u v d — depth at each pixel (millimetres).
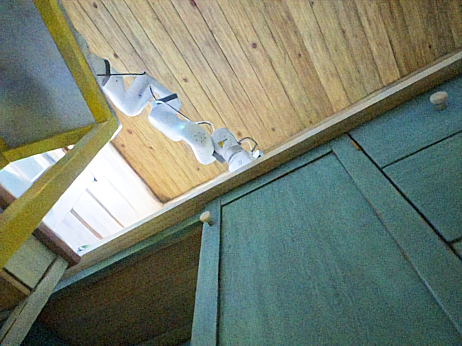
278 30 2013
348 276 512
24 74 724
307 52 2081
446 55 2082
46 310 1196
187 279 1129
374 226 563
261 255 659
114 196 2075
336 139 850
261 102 2240
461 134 618
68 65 685
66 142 773
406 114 769
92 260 1076
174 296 1171
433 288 422
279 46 2060
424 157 622
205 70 2126
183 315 1225
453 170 559
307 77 2160
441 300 406
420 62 2125
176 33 2011
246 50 2068
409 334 400
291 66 2123
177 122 1175
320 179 758
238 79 2199
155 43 2037
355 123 850
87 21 1968
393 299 445
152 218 994
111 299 1173
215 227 825
